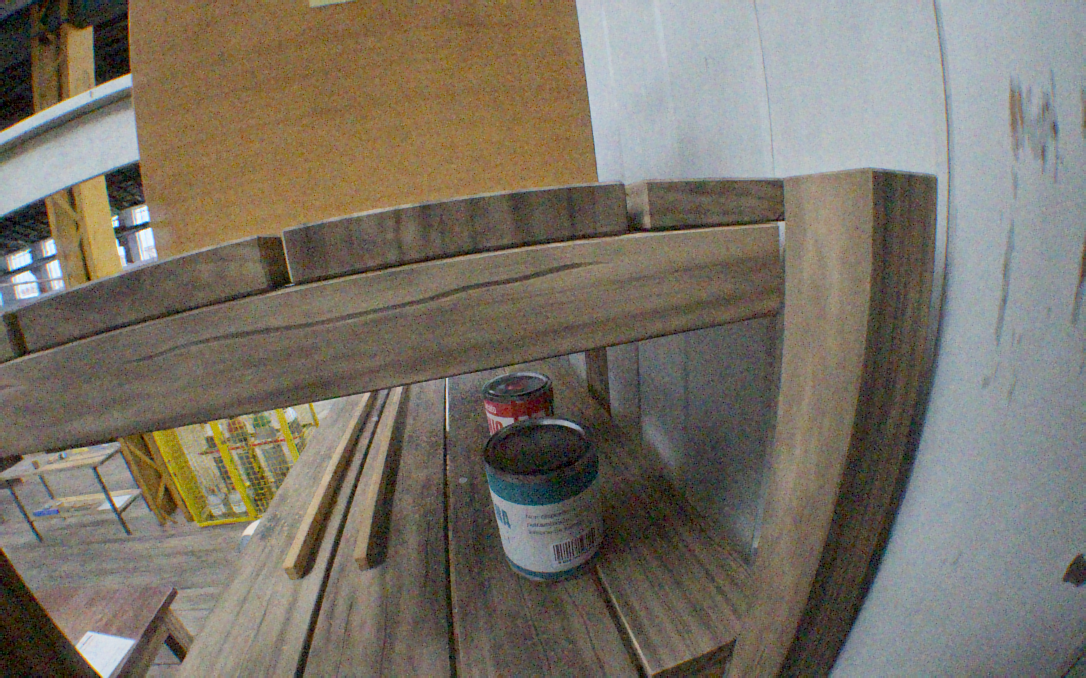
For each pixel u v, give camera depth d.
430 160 0.228
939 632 0.170
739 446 0.386
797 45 0.213
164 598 1.102
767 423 0.344
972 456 0.158
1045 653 0.104
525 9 0.216
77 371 0.117
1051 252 0.108
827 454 0.172
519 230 0.151
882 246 0.135
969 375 0.158
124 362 0.123
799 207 0.164
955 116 0.135
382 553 0.417
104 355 0.120
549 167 0.249
